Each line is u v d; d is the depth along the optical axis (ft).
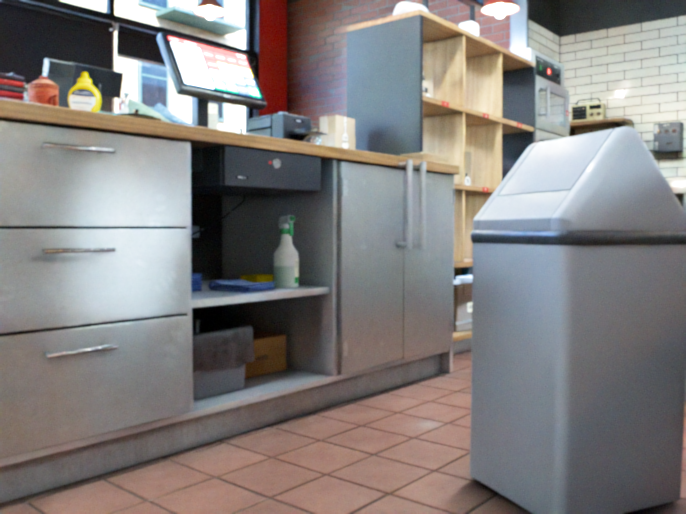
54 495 5.055
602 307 4.463
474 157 12.365
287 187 6.809
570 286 4.356
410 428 6.901
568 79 16.452
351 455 6.069
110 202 5.317
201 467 5.730
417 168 8.477
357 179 7.732
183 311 5.900
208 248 8.612
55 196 4.959
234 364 6.746
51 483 5.179
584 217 4.373
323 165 7.586
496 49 11.758
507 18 17.442
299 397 7.362
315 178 7.129
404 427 6.937
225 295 6.599
